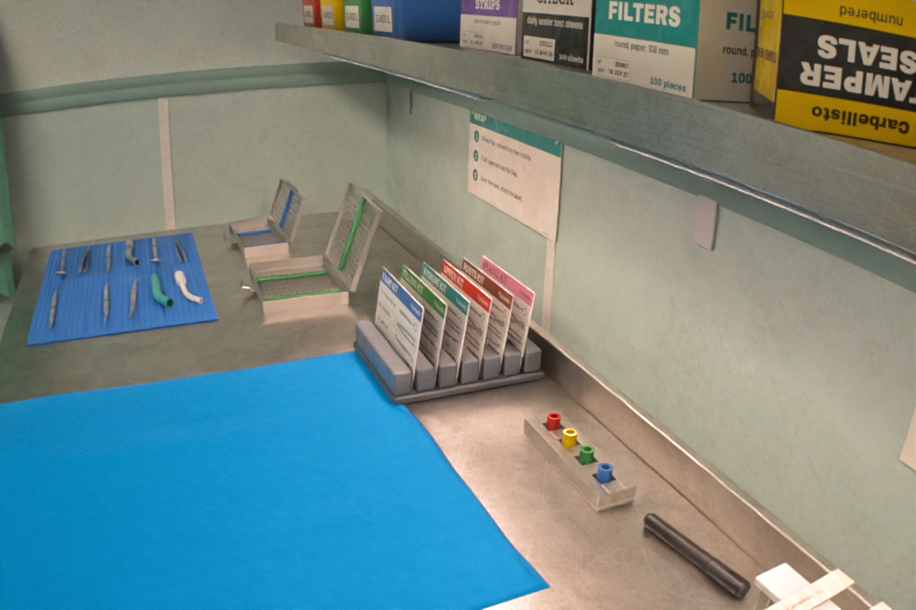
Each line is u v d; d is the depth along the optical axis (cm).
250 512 70.4
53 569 59.0
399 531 69.2
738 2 48.1
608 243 96.4
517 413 90.2
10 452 75.1
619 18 55.6
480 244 131.9
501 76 59.7
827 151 31.6
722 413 79.8
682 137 41.0
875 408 60.0
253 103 155.8
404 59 79.1
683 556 66.4
